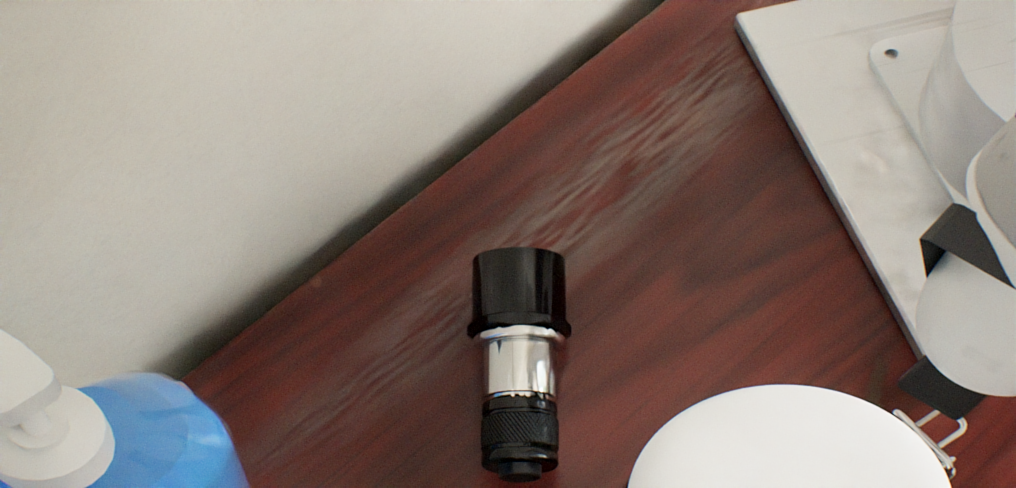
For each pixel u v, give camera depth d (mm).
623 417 777
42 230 657
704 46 859
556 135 838
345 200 821
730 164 831
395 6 726
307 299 802
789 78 837
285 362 789
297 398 781
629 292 803
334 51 716
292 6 670
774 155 833
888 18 852
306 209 799
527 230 817
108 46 605
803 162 831
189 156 694
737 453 658
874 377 784
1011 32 756
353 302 801
